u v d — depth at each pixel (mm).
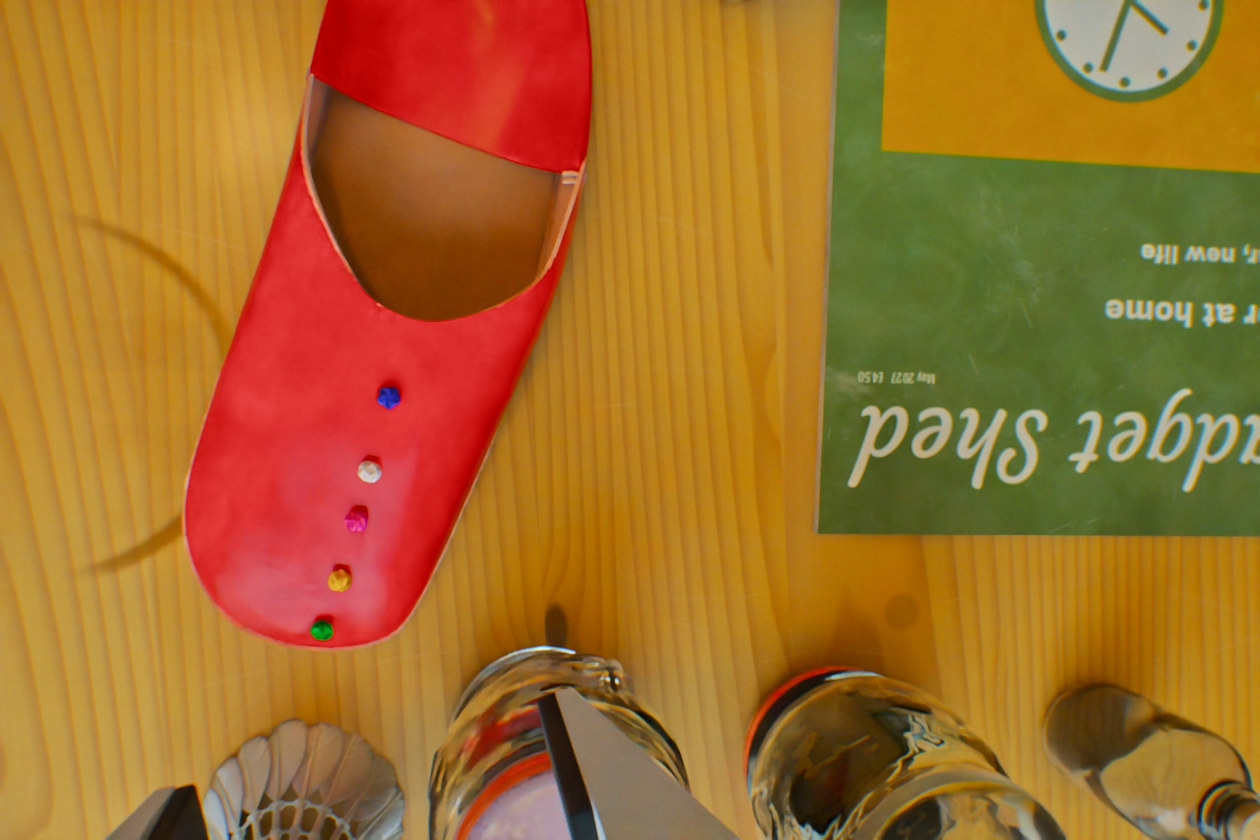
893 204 431
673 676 436
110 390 400
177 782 411
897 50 428
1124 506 453
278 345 375
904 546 446
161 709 409
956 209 435
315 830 374
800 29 428
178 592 407
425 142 406
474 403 386
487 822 306
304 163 366
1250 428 459
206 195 401
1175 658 466
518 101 407
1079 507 450
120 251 398
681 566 433
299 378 376
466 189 409
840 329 431
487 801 309
